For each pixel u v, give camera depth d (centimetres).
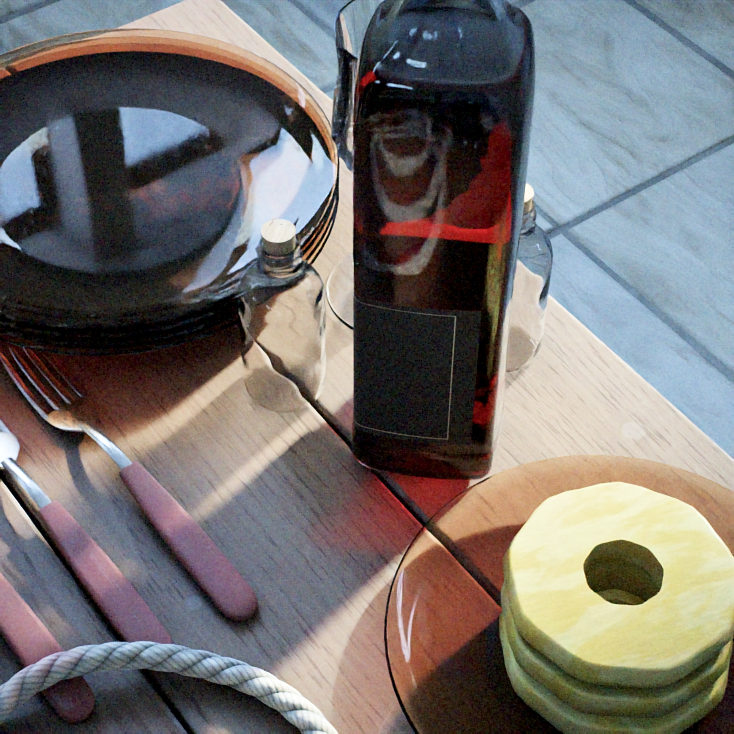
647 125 209.9
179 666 67.0
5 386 78.5
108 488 74.4
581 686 63.8
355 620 69.8
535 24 224.0
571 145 207.2
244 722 66.5
